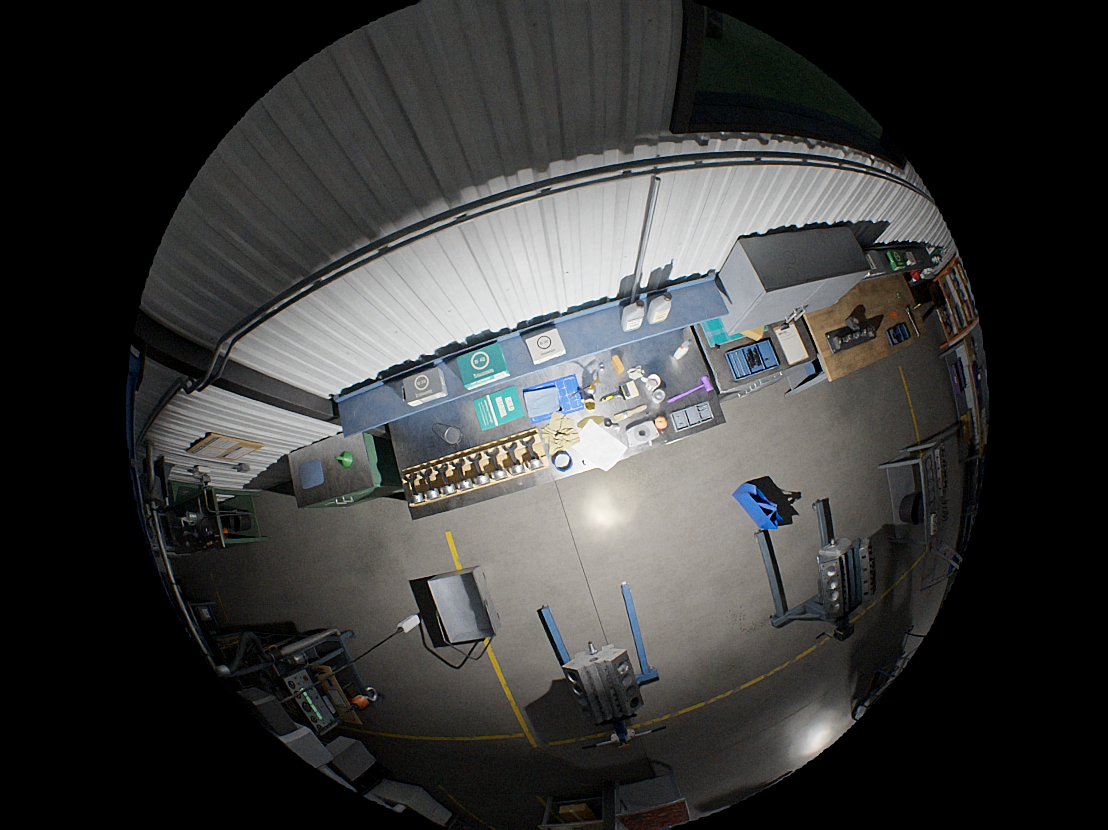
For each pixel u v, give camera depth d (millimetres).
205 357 1056
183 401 1295
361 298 1349
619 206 1279
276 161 584
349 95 524
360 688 2942
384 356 1887
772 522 3010
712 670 3030
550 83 703
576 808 2436
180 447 1695
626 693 2242
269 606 3404
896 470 3017
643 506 3377
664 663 3093
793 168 1165
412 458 2670
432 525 3471
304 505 2668
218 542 2668
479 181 994
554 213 1239
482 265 1408
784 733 2689
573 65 651
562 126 864
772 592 3012
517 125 827
